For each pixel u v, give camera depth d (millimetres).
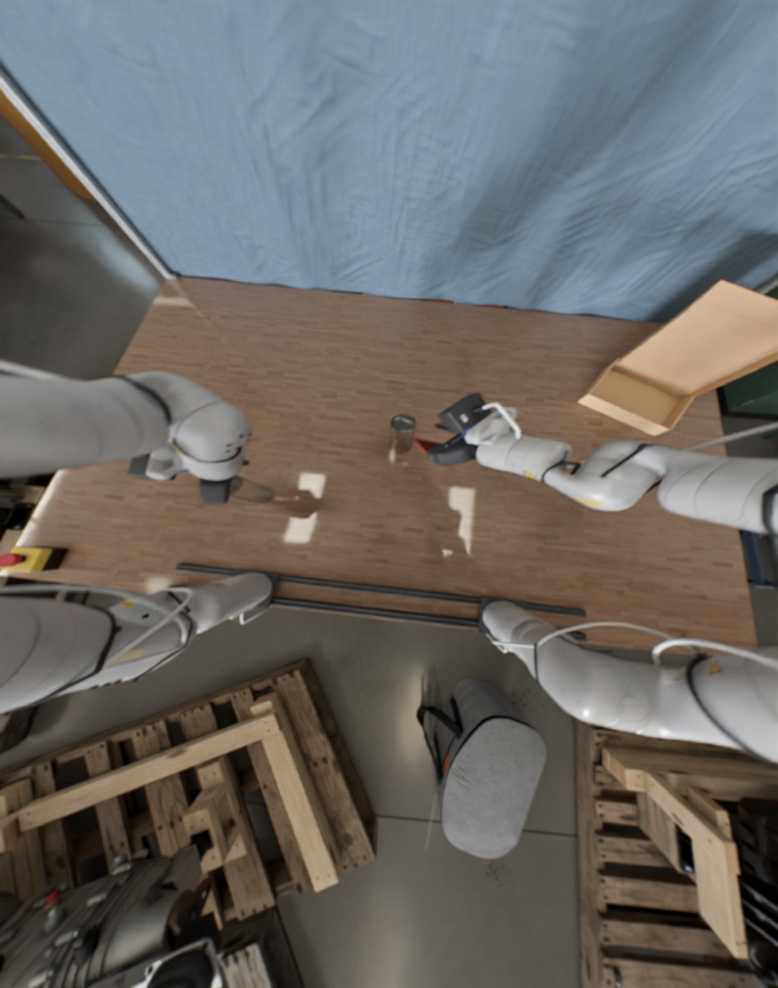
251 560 659
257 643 1323
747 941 798
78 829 1124
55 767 1084
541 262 740
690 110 467
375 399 787
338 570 655
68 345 1787
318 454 737
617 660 333
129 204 713
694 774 1011
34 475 1423
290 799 999
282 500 701
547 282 795
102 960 639
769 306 544
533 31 413
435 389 800
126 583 640
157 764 991
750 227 613
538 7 395
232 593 475
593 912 1009
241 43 453
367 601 637
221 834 942
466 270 788
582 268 743
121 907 717
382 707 1258
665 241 665
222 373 804
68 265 1980
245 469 722
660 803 940
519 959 1040
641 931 970
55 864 996
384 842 1127
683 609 642
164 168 628
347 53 451
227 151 587
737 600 650
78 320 1844
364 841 1026
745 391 1560
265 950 1023
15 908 788
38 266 1973
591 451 752
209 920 661
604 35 412
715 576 664
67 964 636
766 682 183
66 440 147
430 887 1092
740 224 610
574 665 323
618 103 470
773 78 431
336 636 1336
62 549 646
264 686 1177
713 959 1006
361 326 860
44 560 616
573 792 1182
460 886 1094
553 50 426
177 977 573
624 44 417
